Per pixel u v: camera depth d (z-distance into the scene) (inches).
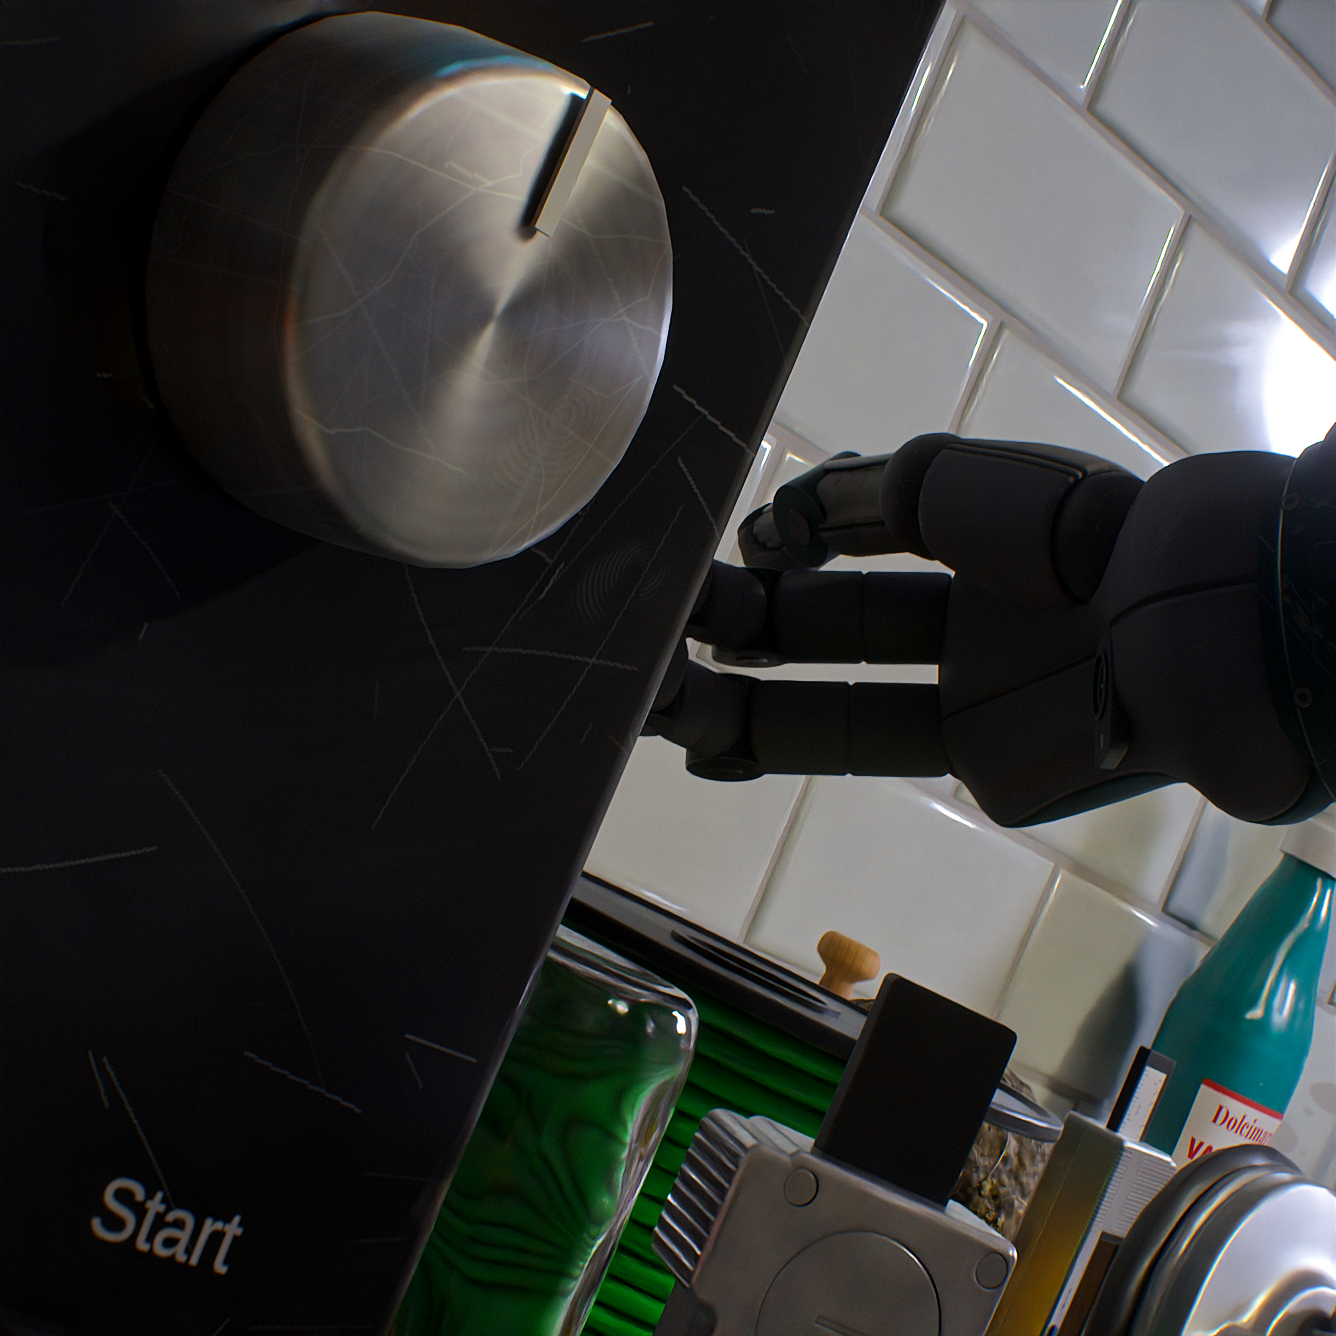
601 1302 16.66
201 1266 10.29
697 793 38.64
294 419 8.64
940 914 42.58
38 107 8.68
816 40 10.72
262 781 9.93
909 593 21.88
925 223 38.71
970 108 38.72
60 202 8.83
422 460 8.94
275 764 9.95
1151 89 41.05
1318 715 17.77
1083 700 20.05
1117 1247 25.05
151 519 9.36
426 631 10.24
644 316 9.38
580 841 10.98
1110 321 41.72
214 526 9.53
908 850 41.73
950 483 20.66
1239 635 18.21
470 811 10.58
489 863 10.71
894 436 39.40
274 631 9.80
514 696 10.58
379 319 8.70
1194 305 42.90
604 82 10.12
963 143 38.80
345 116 8.61
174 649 9.55
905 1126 11.77
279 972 10.19
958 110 38.58
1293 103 43.34
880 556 39.80
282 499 9.05
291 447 8.72
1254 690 18.09
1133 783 20.04
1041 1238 24.63
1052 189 40.20
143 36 8.86
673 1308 11.83
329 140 8.57
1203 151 42.17
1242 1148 22.65
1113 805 44.70
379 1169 10.74
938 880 42.35
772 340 10.97
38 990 9.53
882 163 37.90
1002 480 20.29
